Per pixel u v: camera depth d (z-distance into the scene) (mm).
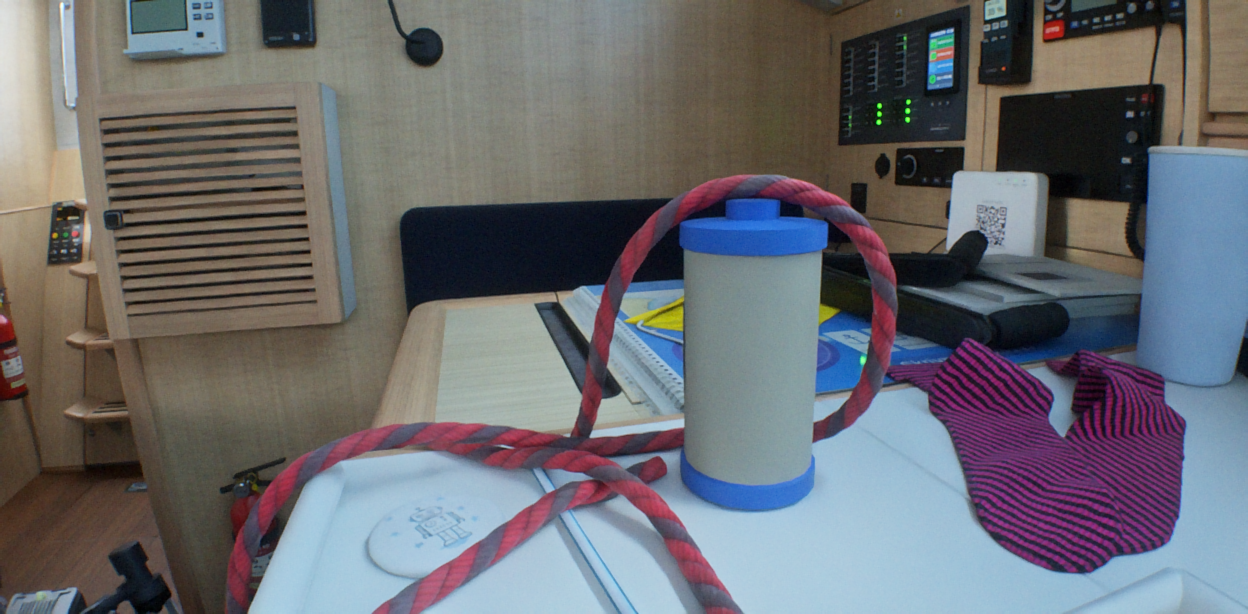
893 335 272
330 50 1128
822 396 406
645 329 591
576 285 1256
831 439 342
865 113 1267
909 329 562
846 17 1308
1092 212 800
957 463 308
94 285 2226
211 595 1275
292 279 1108
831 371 472
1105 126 754
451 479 307
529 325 703
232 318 1044
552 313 798
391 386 498
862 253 266
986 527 248
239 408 1217
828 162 1430
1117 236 766
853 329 588
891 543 245
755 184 264
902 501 276
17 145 2027
